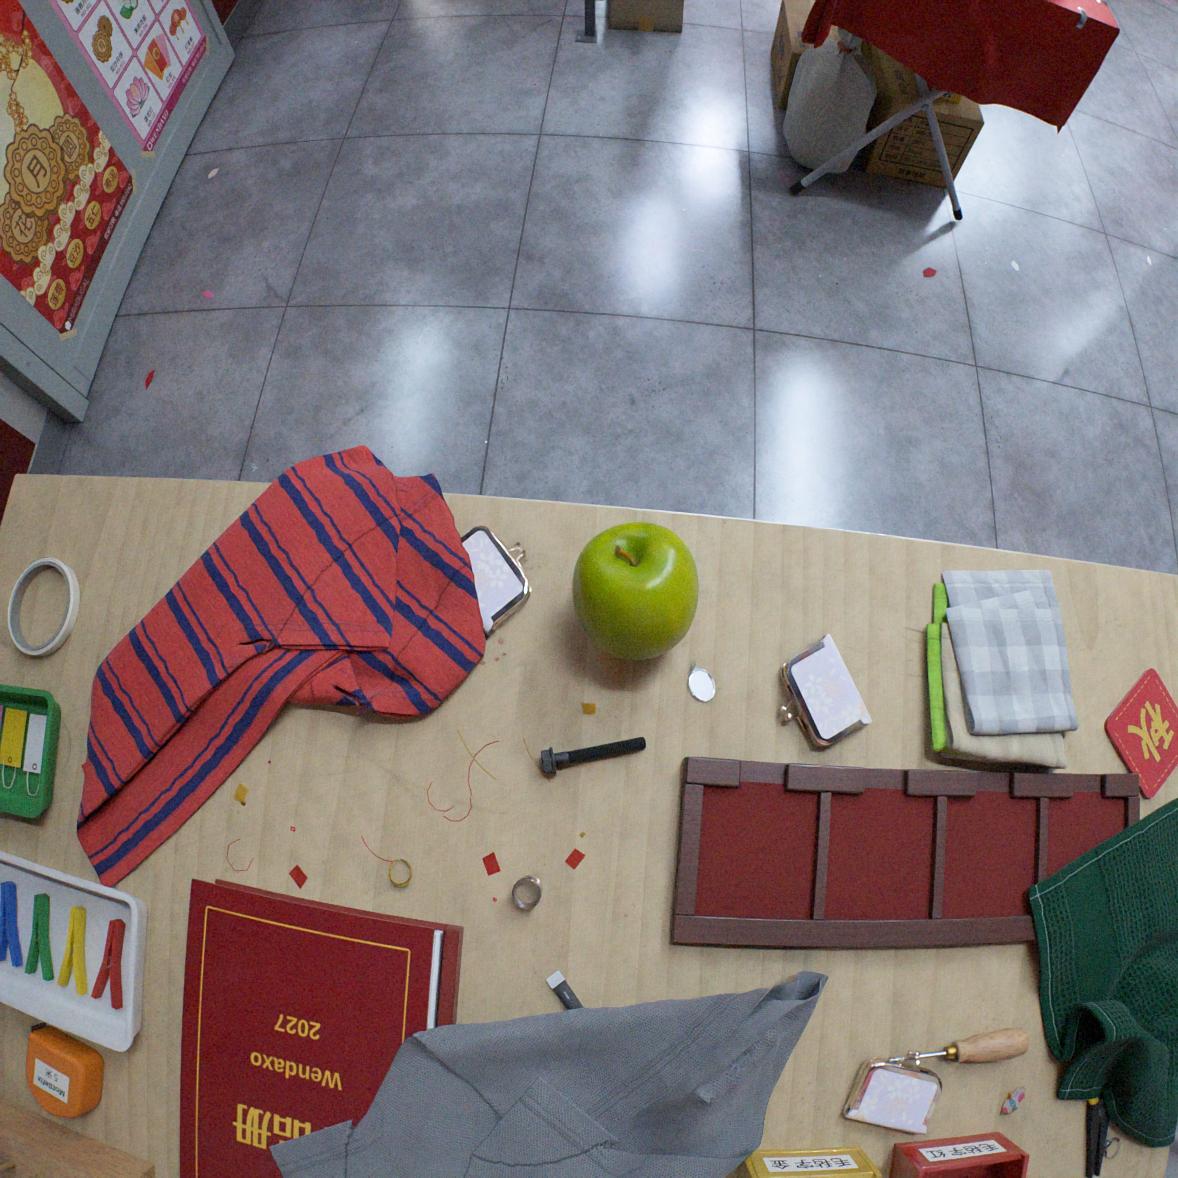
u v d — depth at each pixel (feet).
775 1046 1.407
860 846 1.633
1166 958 1.523
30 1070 1.384
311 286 5.391
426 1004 1.499
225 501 1.891
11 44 3.363
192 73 5.618
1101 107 6.165
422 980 1.513
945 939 1.551
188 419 5.107
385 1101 1.431
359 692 1.686
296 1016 1.485
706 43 6.150
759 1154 1.446
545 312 5.283
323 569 1.784
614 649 1.599
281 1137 1.405
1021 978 1.561
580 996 1.580
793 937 1.564
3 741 1.699
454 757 1.721
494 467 4.966
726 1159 1.376
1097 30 3.204
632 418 5.053
